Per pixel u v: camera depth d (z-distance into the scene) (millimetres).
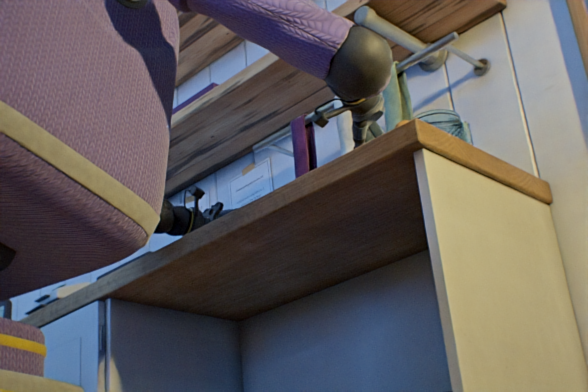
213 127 1948
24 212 957
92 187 971
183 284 1675
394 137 1241
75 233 998
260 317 1895
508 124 1565
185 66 2285
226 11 1082
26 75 921
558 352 1299
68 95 971
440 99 1693
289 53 1089
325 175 1325
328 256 1602
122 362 1678
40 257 1040
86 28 1035
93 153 982
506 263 1281
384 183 1326
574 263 1408
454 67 1687
